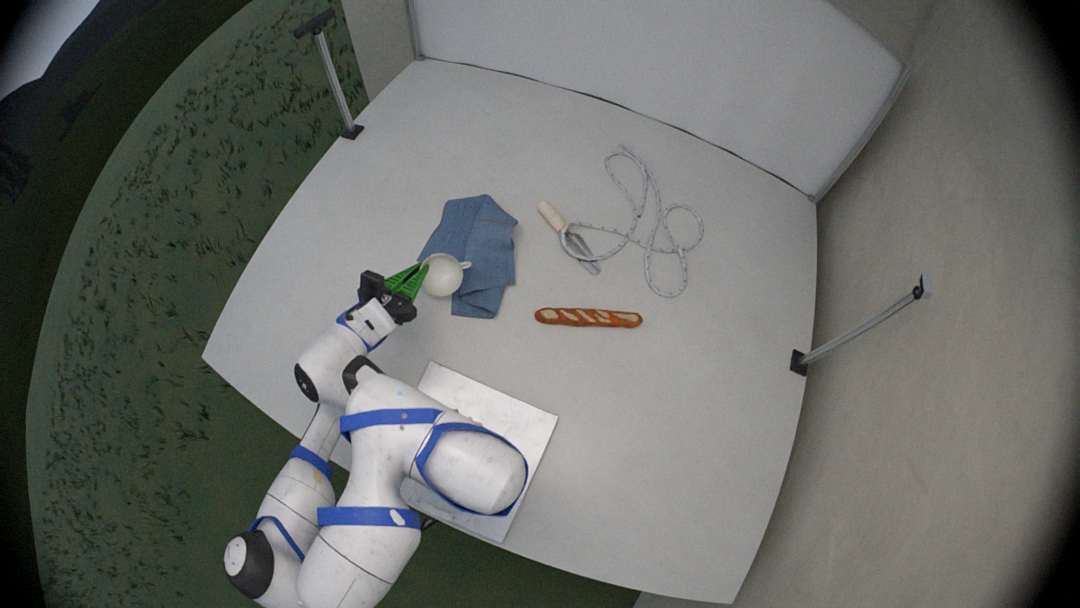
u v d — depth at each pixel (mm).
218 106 2594
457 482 448
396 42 1472
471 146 1142
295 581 350
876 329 741
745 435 858
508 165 1117
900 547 324
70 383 1439
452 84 1256
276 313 932
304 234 1021
